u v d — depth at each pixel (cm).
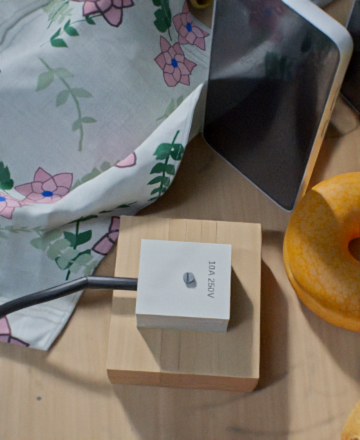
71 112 51.4
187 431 48.0
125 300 48.0
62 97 51.1
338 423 48.4
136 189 49.8
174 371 46.4
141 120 53.0
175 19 56.7
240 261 49.2
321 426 48.3
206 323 46.2
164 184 50.3
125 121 52.4
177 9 56.7
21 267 51.6
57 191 52.9
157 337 47.2
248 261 49.2
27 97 50.9
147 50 54.0
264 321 50.9
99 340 50.1
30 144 52.7
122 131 52.5
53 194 52.7
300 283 48.9
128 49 52.7
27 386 48.9
